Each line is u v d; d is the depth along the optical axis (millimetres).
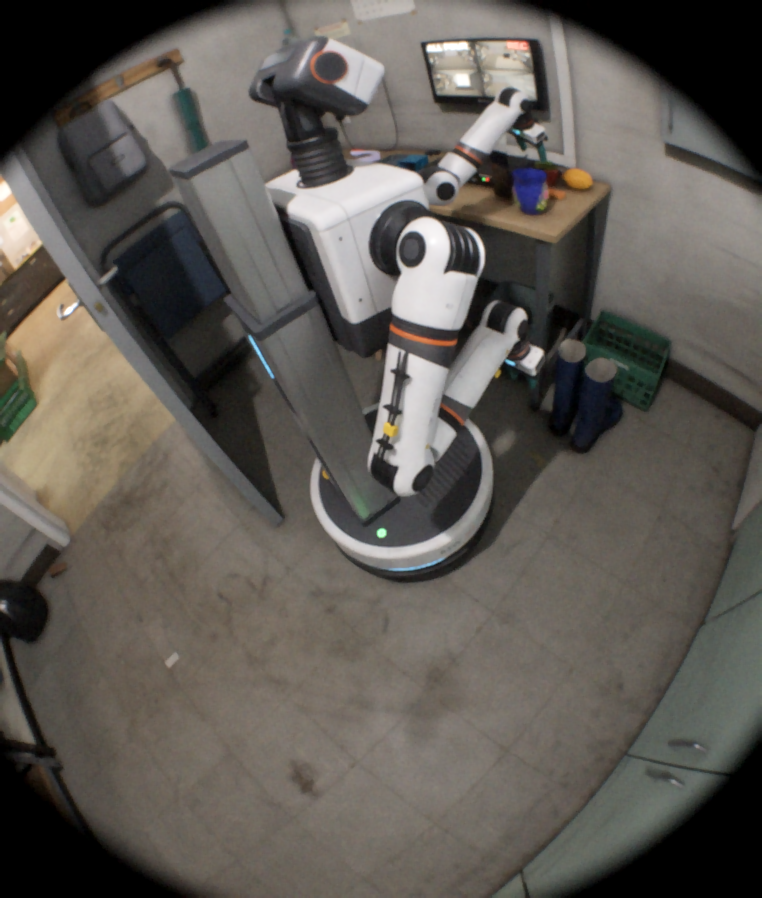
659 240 1061
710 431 1272
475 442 1194
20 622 1302
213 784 1008
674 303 1194
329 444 849
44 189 923
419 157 1230
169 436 1907
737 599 706
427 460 655
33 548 1552
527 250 1545
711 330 1132
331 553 1396
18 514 1420
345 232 501
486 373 682
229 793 985
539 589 1171
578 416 1266
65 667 1332
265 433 1757
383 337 666
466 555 1228
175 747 1096
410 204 516
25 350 3459
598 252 1300
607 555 1165
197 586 1433
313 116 456
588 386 1114
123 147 941
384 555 1076
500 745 946
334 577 1347
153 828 906
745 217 729
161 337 1561
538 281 1063
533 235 936
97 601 1487
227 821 924
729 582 821
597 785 791
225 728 1120
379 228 515
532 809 806
